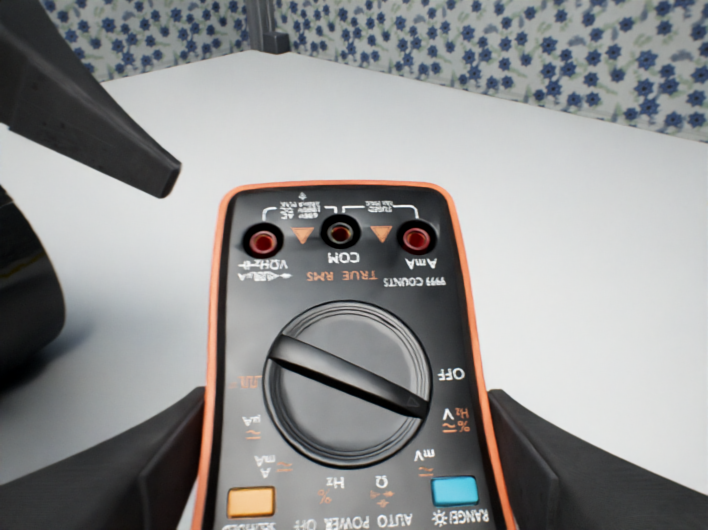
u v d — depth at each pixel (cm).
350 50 71.1
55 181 41.7
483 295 29.3
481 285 30.1
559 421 22.1
